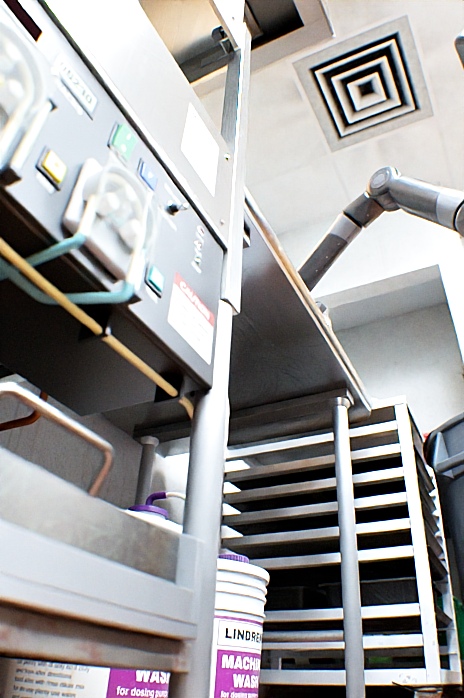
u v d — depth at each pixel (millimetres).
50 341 512
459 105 2536
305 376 1335
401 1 2136
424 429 2962
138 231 451
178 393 548
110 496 1577
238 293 688
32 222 381
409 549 1333
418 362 3211
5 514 300
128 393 592
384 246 2885
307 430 1593
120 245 452
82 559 324
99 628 339
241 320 1154
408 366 3231
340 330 3643
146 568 405
